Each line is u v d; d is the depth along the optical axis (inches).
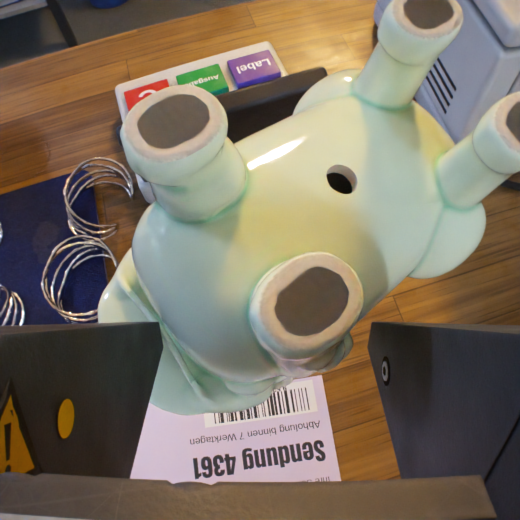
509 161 4.04
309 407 12.68
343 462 12.06
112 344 3.89
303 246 4.39
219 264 4.26
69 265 14.67
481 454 2.62
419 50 4.27
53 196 15.81
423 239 5.12
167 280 4.41
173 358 5.92
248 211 4.39
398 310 13.73
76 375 3.09
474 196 4.98
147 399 5.03
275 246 4.33
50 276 14.54
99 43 19.26
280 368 4.70
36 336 2.53
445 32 4.22
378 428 12.38
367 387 12.85
